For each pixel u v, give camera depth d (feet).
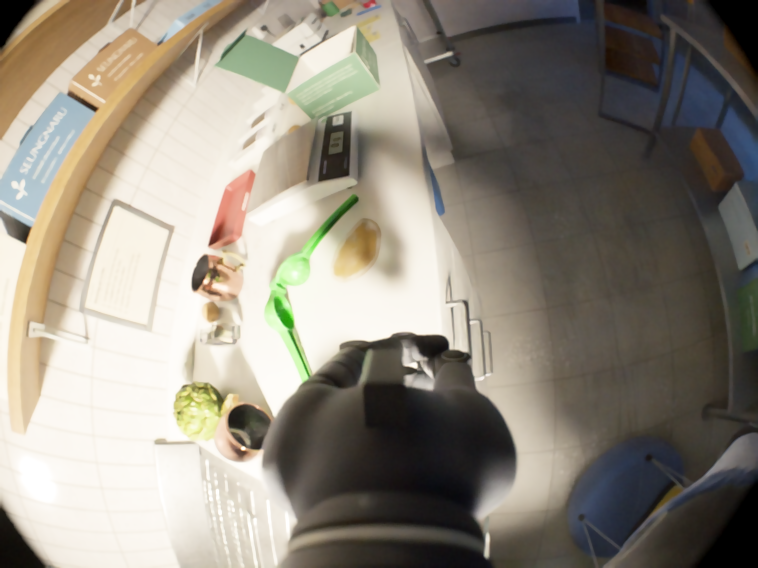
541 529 2.093
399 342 0.641
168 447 1.428
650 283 2.410
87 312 1.138
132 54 0.865
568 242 3.252
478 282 3.808
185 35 1.151
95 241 1.267
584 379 2.642
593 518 1.480
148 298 1.644
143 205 1.671
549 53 4.158
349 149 1.461
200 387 1.421
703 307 1.740
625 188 2.872
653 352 2.158
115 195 1.423
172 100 1.850
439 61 5.824
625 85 2.985
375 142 1.532
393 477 0.202
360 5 3.089
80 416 0.896
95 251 1.241
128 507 0.898
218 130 2.428
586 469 2.167
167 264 1.861
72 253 1.078
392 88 1.654
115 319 1.344
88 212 1.202
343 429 0.265
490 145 4.343
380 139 1.520
